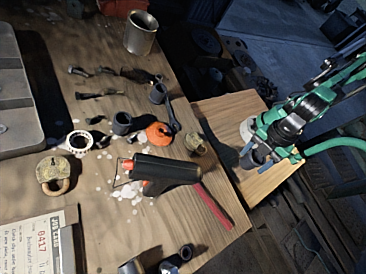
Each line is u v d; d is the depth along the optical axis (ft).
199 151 1.883
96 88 1.700
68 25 1.889
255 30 11.764
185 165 1.105
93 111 1.585
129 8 2.237
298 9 19.919
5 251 0.990
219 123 2.405
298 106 1.022
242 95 2.932
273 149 1.201
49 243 1.079
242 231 1.679
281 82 9.978
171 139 1.764
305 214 4.810
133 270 1.090
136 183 1.466
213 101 2.556
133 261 1.115
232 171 2.131
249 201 2.040
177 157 1.738
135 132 1.668
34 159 1.247
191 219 1.526
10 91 1.362
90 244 1.170
